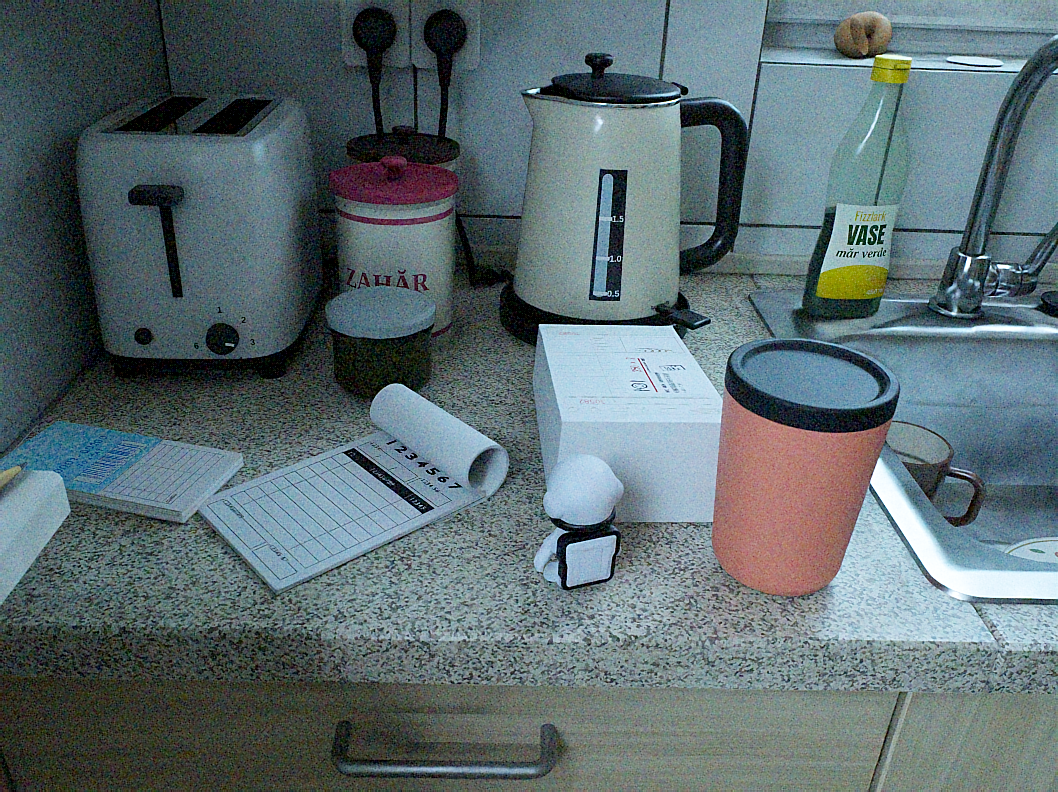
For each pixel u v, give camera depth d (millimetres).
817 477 466
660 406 573
